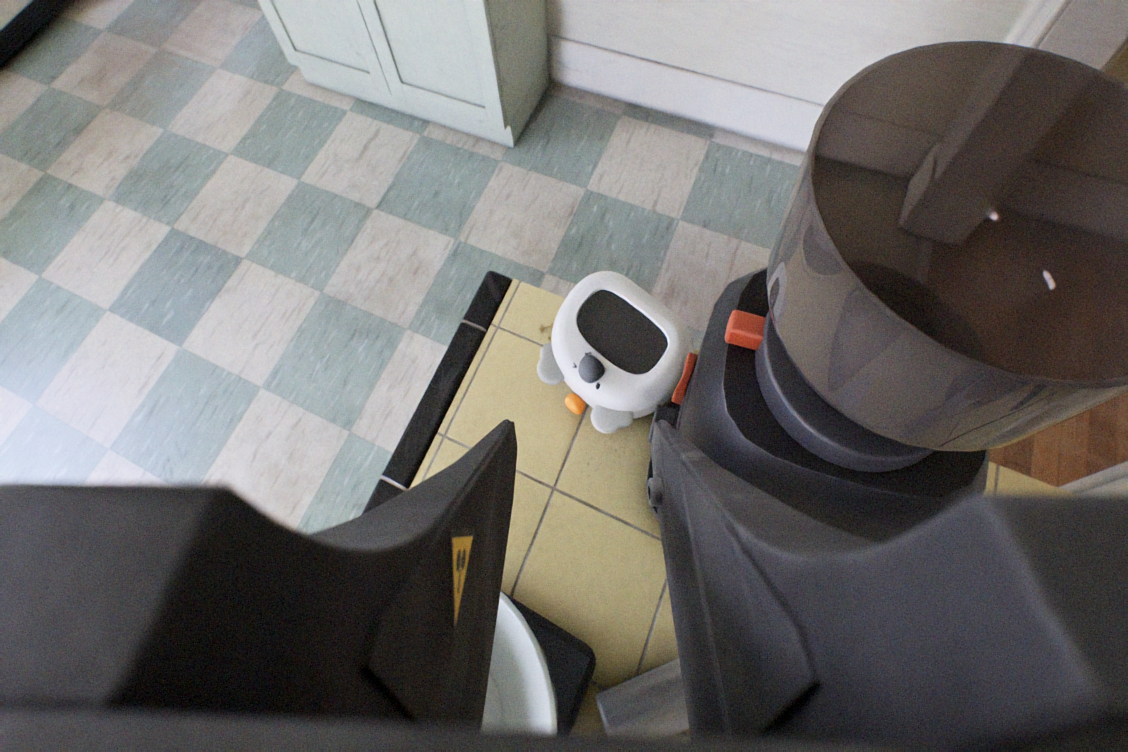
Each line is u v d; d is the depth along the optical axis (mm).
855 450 243
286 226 1798
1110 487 563
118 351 1662
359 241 1750
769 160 1744
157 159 1966
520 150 1844
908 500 253
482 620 111
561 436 491
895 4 1343
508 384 515
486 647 116
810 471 260
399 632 64
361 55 1783
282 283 1710
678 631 119
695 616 102
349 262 1721
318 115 1987
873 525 270
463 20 1497
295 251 1755
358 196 1823
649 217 1696
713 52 1639
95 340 1685
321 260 1733
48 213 1906
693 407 299
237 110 2031
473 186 1800
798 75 1583
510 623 257
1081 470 1310
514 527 463
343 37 1754
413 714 70
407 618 67
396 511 85
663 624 426
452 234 1731
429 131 1912
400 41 1660
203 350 1639
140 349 1659
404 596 65
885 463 245
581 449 485
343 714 53
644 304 470
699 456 111
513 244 1697
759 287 299
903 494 252
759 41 1555
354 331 1622
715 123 1806
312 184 1860
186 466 1499
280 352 1615
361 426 1503
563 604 437
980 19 1293
